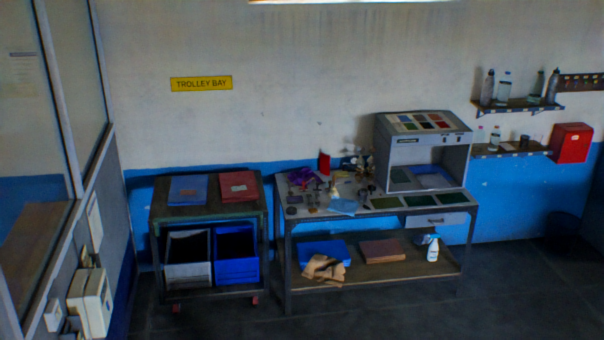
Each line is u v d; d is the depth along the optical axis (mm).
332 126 3662
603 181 4146
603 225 4175
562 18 3554
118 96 3326
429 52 3518
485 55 3592
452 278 3694
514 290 3858
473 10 3429
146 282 3882
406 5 3344
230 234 3827
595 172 4224
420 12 3379
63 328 2114
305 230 4042
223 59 3321
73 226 2343
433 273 3679
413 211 3365
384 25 3382
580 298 3792
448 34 3479
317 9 3267
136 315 3579
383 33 3406
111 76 3260
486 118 3828
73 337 2061
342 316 3595
